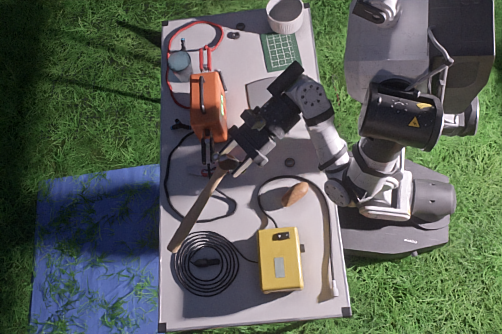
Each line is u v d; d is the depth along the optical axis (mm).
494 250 2183
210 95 1625
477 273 2153
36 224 2441
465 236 2203
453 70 1006
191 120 1598
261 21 1931
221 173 1175
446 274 2147
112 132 2609
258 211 1633
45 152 2605
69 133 2630
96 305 2264
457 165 2344
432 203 1946
